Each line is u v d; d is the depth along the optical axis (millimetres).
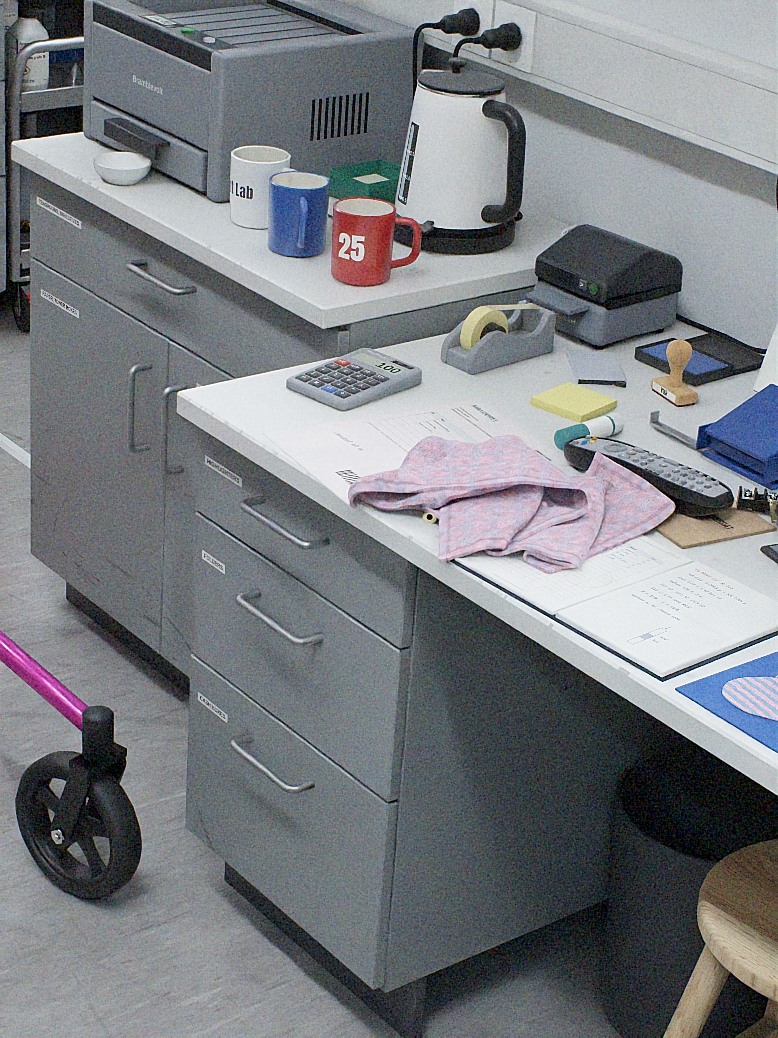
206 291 3106
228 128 3145
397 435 2637
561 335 2978
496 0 3159
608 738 2806
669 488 2481
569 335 2980
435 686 2571
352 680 2603
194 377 3180
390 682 2542
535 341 2885
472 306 3000
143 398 3306
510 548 2347
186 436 3232
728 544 2436
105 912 3005
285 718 2738
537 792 2760
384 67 3274
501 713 2661
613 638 2205
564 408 2724
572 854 2852
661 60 2933
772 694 2131
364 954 2711
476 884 2755
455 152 3019
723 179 2963
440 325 2978
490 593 2308
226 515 2746
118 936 2960
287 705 2728
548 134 3216
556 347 2937
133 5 3318
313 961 2940
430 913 2722
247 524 2712
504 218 3024
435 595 2513
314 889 2771
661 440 2682
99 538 3508
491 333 2827
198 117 3170
